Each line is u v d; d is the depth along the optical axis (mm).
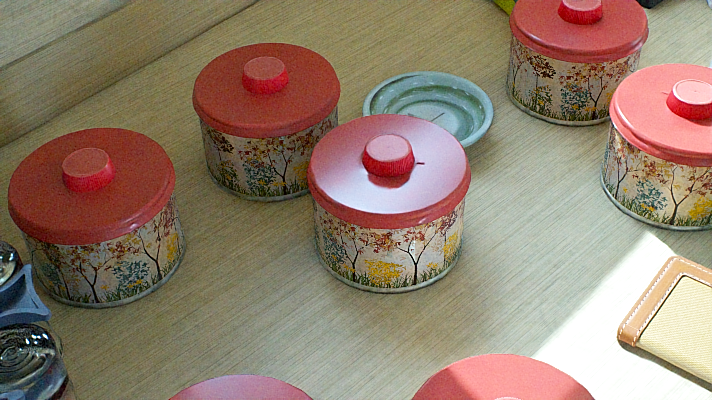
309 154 656
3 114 713
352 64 793
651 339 560
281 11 856
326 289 609
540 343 573
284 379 558
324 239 605
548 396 463
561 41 689
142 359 572
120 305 603
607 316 587
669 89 644
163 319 594
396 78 737
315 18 846
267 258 631
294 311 596
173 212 607
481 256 627
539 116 730
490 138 717
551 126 726
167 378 561
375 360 567
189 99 762
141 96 767
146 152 608
